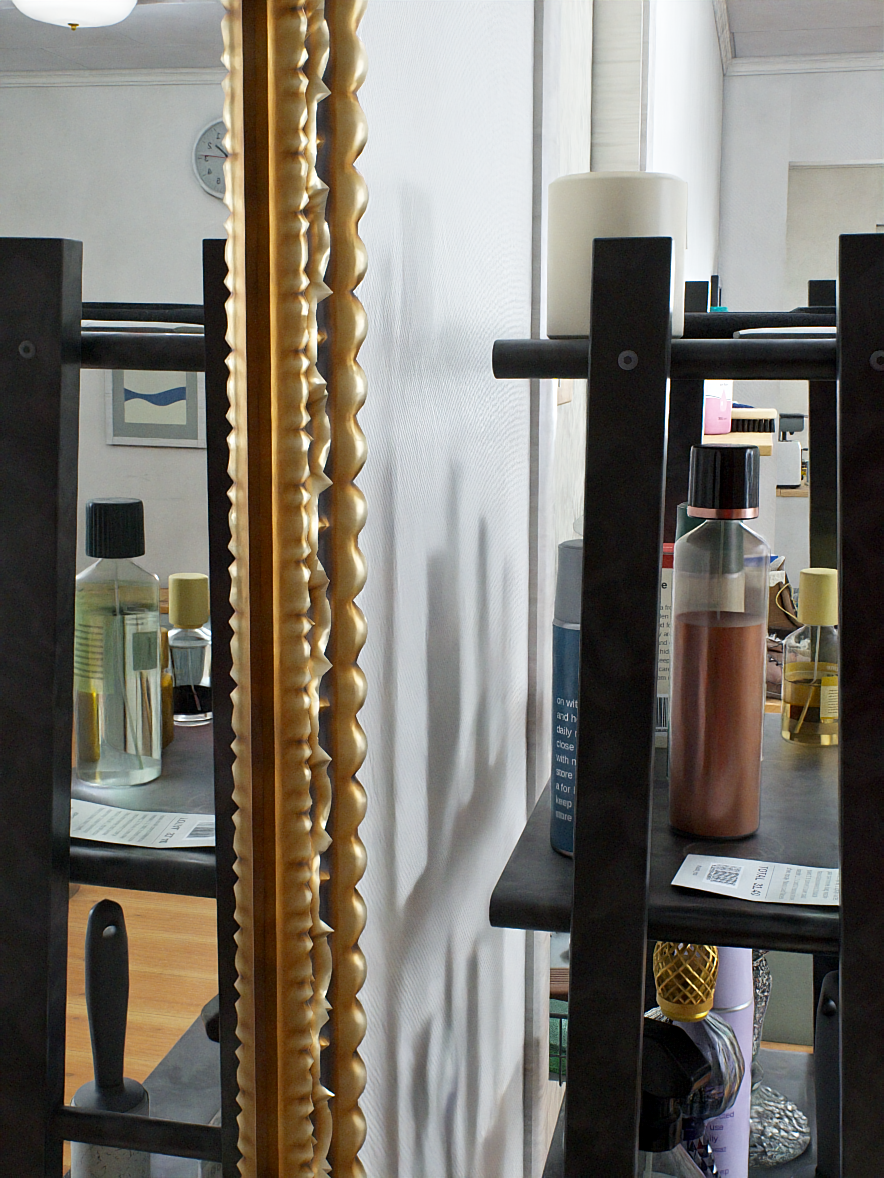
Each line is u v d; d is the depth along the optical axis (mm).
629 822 686
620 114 1919
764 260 5134
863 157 5009
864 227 7674
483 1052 993
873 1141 686
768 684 2970
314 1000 505
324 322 476
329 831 506
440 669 813
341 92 466
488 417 929
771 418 2400
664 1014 844
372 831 677
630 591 668
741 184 5109
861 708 654
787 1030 3044
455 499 837
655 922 716
